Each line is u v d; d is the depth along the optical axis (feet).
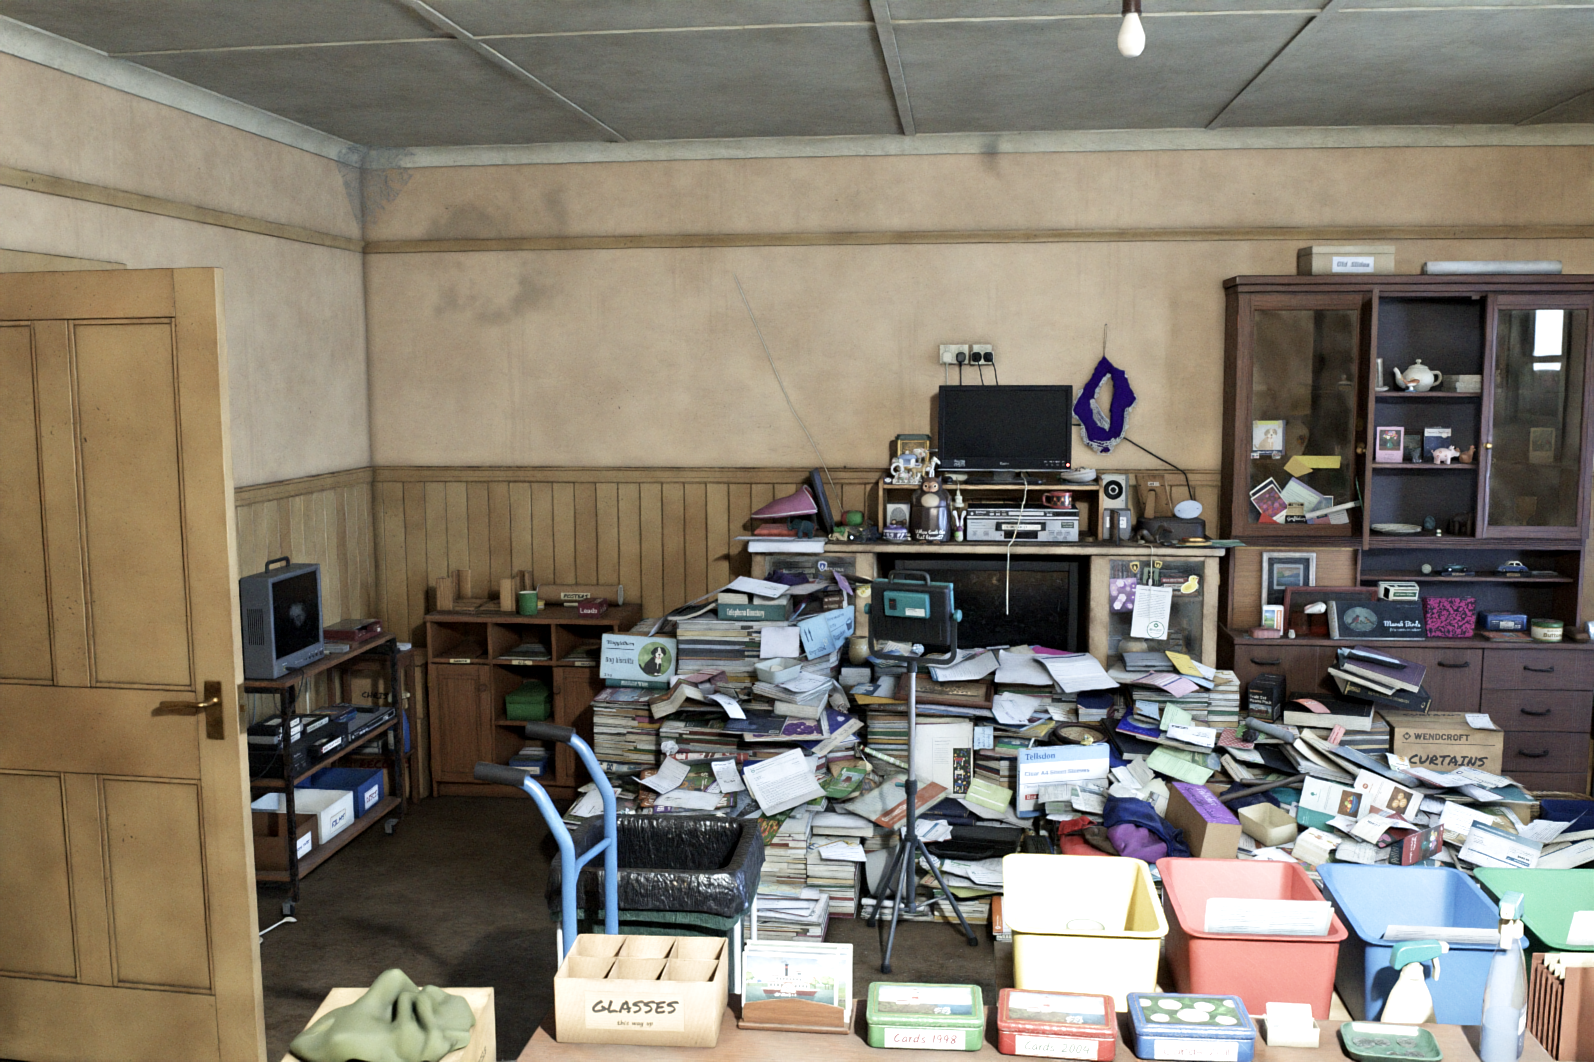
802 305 19.080
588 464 19.709
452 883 15.827
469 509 19.960
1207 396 18.564
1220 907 8.143
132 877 11.206
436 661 18.845
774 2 11.795
